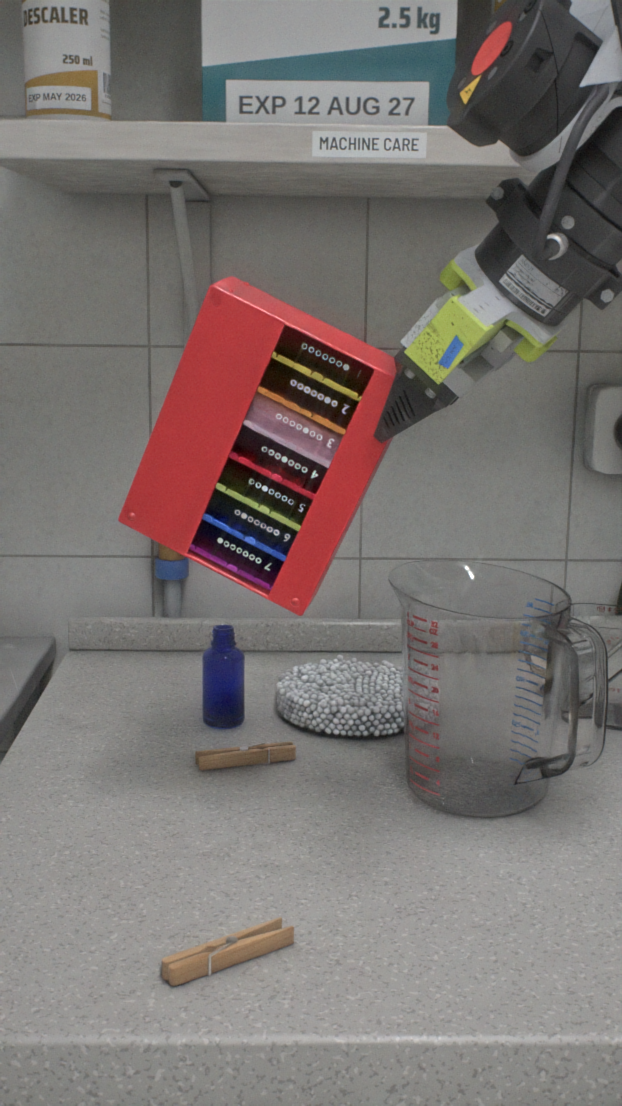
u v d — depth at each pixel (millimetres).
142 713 967
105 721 948
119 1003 577
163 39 1069
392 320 1116
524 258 568
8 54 1059
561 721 961
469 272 580
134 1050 551
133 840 746
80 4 849
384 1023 564
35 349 1115
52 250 1096
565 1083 559
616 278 576
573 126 504
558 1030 560
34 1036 551
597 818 786
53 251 1096
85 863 716
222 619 1130
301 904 671
